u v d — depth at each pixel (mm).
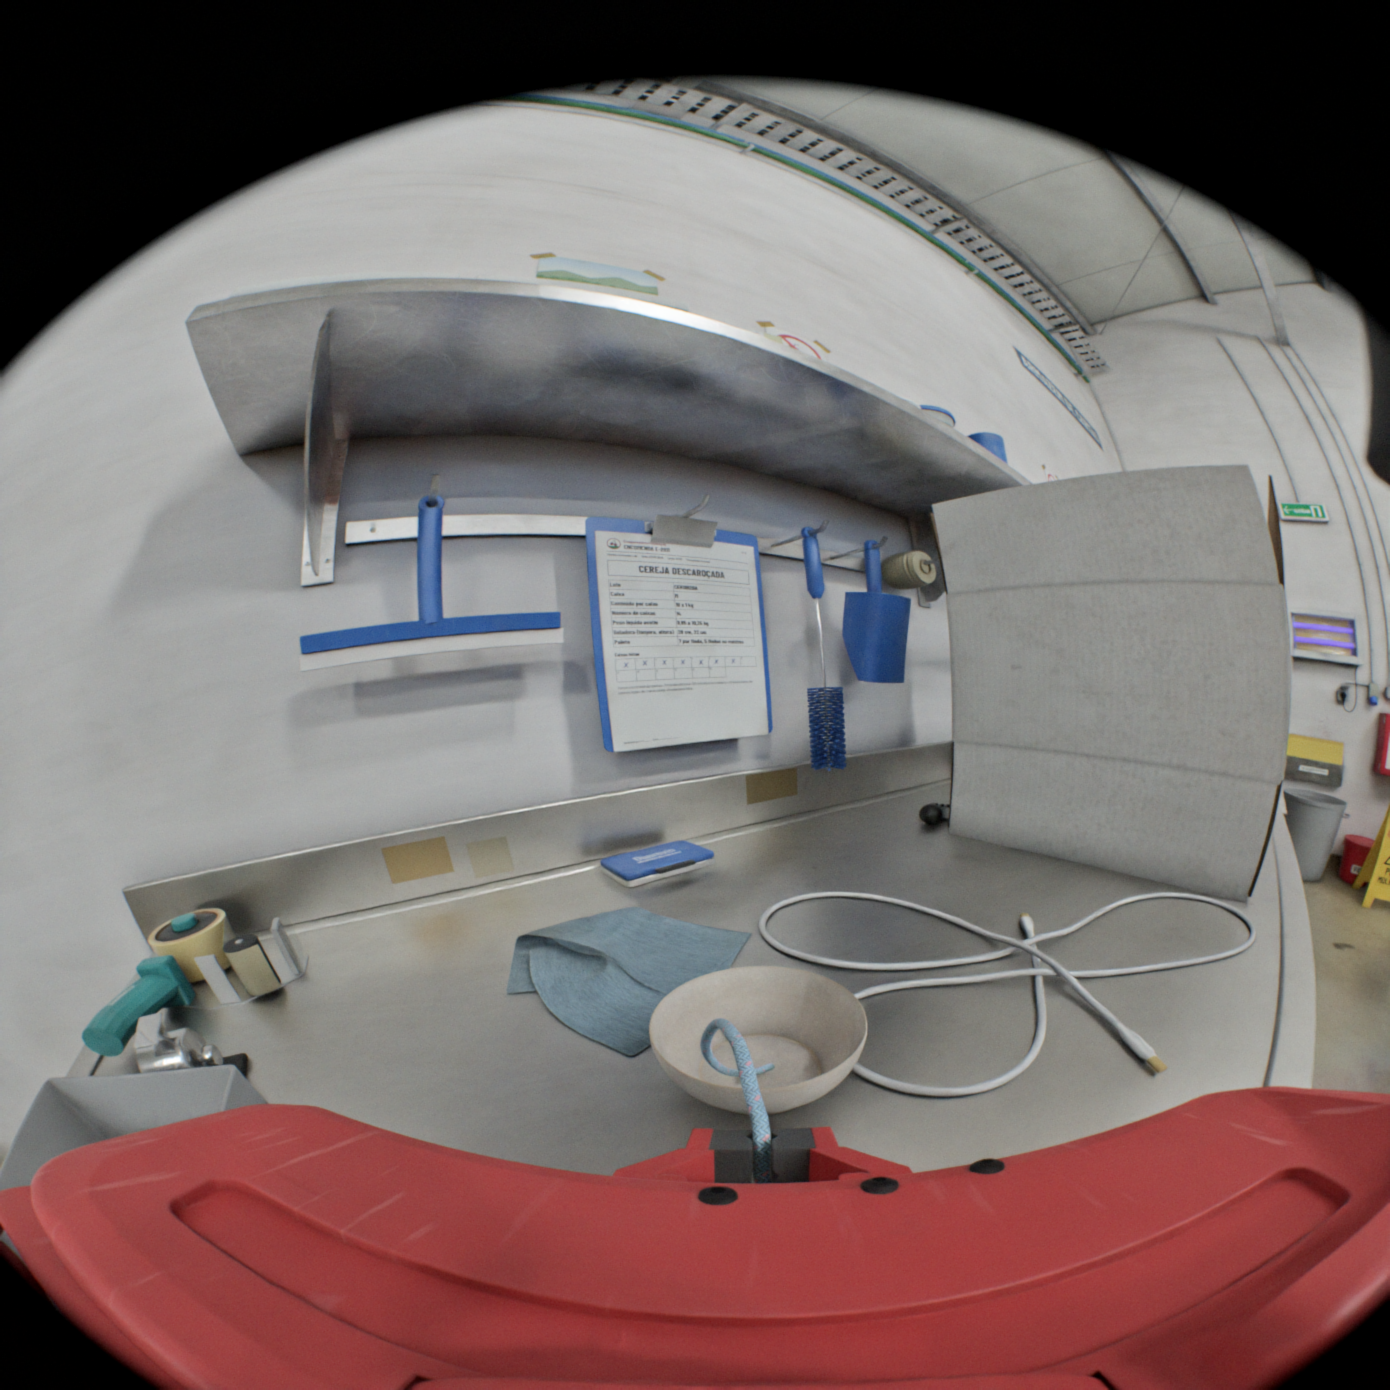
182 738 315
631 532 475
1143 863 397
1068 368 1343
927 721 922
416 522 387
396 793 467
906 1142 167
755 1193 54
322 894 410
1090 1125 147
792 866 532
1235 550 224
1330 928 988
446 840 476
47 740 197
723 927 400
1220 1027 175
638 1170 72
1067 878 428
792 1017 253
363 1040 239
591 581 470
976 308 804
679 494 543
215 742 339
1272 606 218
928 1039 238
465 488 406
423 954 358
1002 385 926
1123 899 354
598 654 498
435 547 355
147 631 256
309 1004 269
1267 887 316
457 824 480
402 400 266
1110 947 294
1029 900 393
